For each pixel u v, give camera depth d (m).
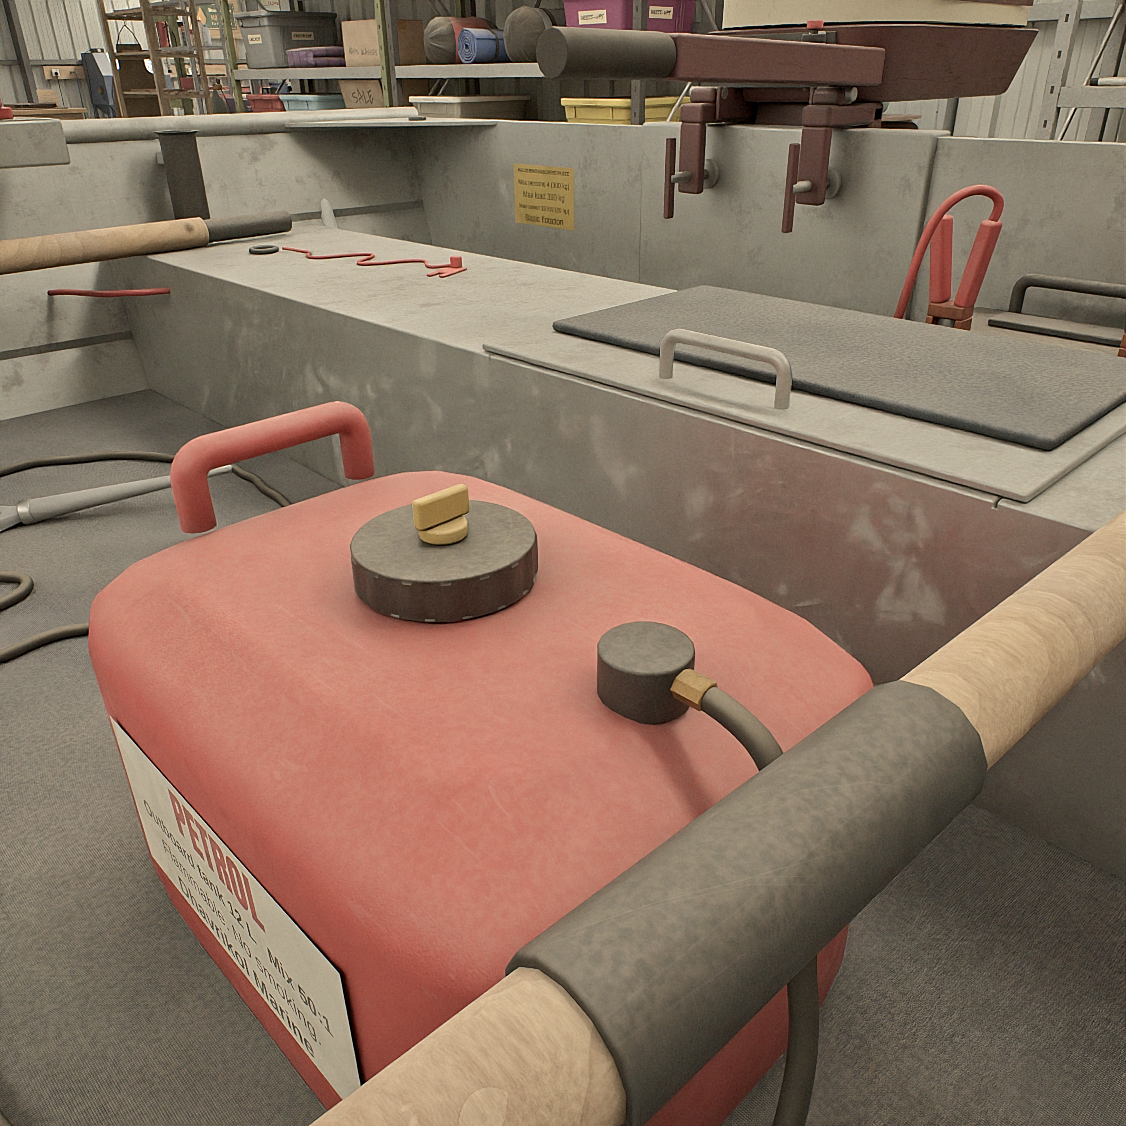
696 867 0.218
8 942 0.488
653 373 0.687
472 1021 0.189
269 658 0.372
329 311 0.921
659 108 4.306
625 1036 0.187
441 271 1.071
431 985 0.282
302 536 0.467
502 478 0.807
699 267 1.217
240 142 1.399
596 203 1.319
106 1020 0.447
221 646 0.387
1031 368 0.655
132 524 0.941
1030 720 0.300
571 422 0.718
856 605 0.583
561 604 0.402
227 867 0.373
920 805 0.252
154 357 1.299
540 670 0.360
